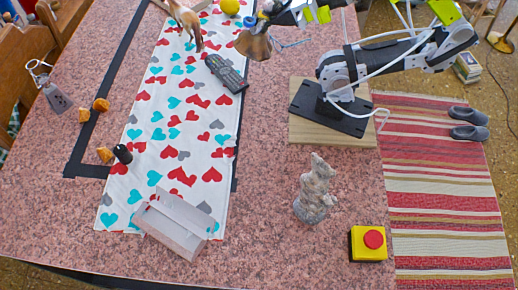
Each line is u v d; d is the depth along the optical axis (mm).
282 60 980
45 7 944
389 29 2337
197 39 916
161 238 655
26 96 951
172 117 857
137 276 636
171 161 785
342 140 810
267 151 806
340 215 718
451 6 536
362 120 833
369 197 742
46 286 1325
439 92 2005
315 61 981
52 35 1039
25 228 679
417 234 1497
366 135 820
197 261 658
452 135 1784
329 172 525
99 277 1164
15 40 845
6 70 829
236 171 774
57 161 778
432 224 1524
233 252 670
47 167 767
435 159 1727
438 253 1444
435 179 1660
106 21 1084
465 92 2014
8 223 682
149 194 736
